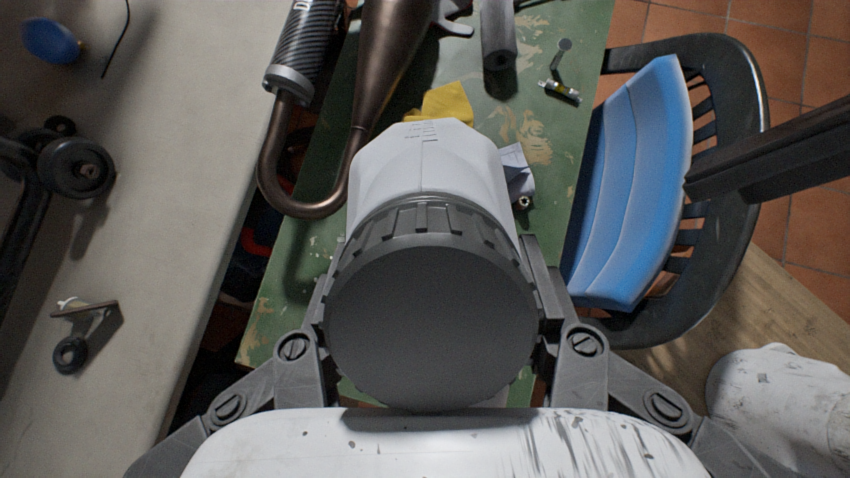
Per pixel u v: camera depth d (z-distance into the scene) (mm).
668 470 56
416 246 51
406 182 78
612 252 512
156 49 504
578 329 95
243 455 63
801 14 1301
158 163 474
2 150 367
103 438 417
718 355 502
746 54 421
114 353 433
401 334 58
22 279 454
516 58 546
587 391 80
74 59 492
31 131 413
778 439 406
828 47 1276
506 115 530
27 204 406
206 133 479
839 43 1277
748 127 401
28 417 424
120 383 427
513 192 484
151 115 486
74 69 503
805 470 393
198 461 64
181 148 476
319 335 104
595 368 84
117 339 436
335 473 59
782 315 508
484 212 69
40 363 435
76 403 425
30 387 430
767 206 1188
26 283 452
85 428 420
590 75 536
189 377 704
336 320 57
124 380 427
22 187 406
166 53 502
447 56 551
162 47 504
